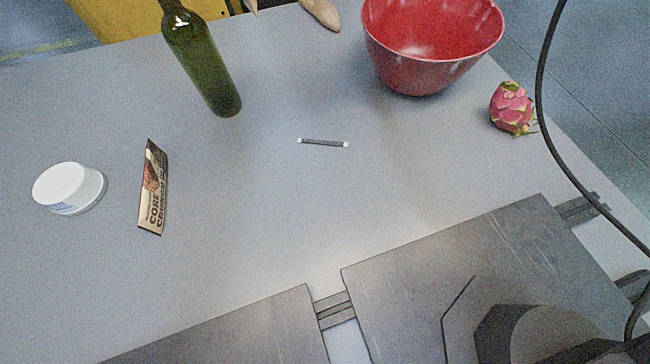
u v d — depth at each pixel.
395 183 0.508
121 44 0.718
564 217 0.436
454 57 0.614
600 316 0.357
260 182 0.514
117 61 0.686
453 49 0.616
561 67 1.826
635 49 1.896
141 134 0.574
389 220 0.474
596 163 1.470
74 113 0.606
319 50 0.691
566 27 2.026
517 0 2.201
